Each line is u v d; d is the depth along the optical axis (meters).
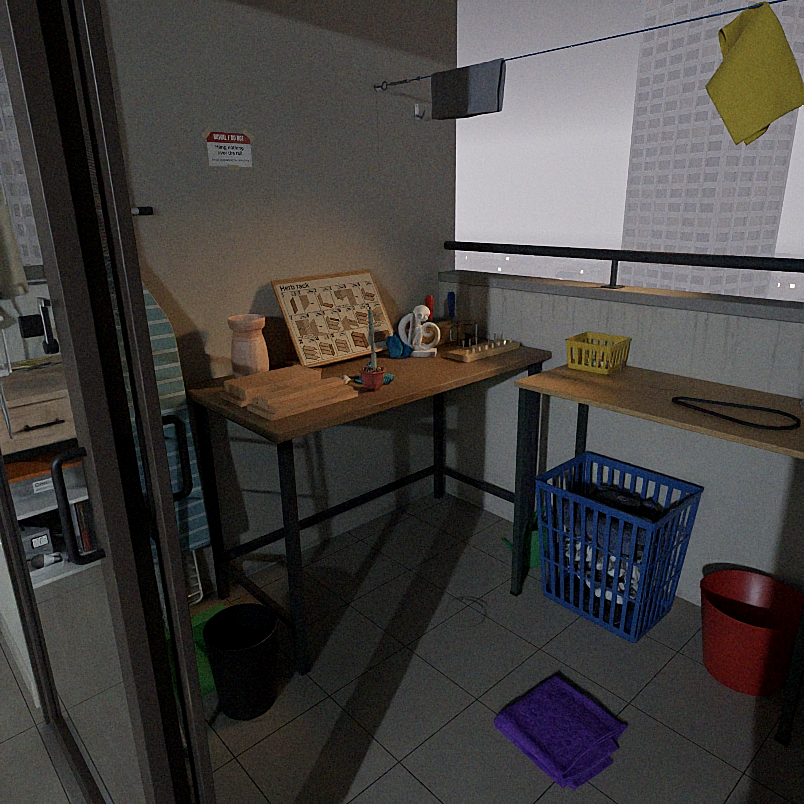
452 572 2.378
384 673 1.886
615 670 1.879
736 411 1.682
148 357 0.752
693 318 1.957
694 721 1.697
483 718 1.718
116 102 1.735
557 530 2.079
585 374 2.049
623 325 2.137
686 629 2.047
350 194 2.323
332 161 2.240
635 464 2.221
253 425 1.686
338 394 1.825
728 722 1.692
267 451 2.321
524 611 2.149
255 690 1.701
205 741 0.935
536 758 1.579
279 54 2.021
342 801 1.494
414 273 2.626
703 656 1.887
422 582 2.321
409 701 1.780
